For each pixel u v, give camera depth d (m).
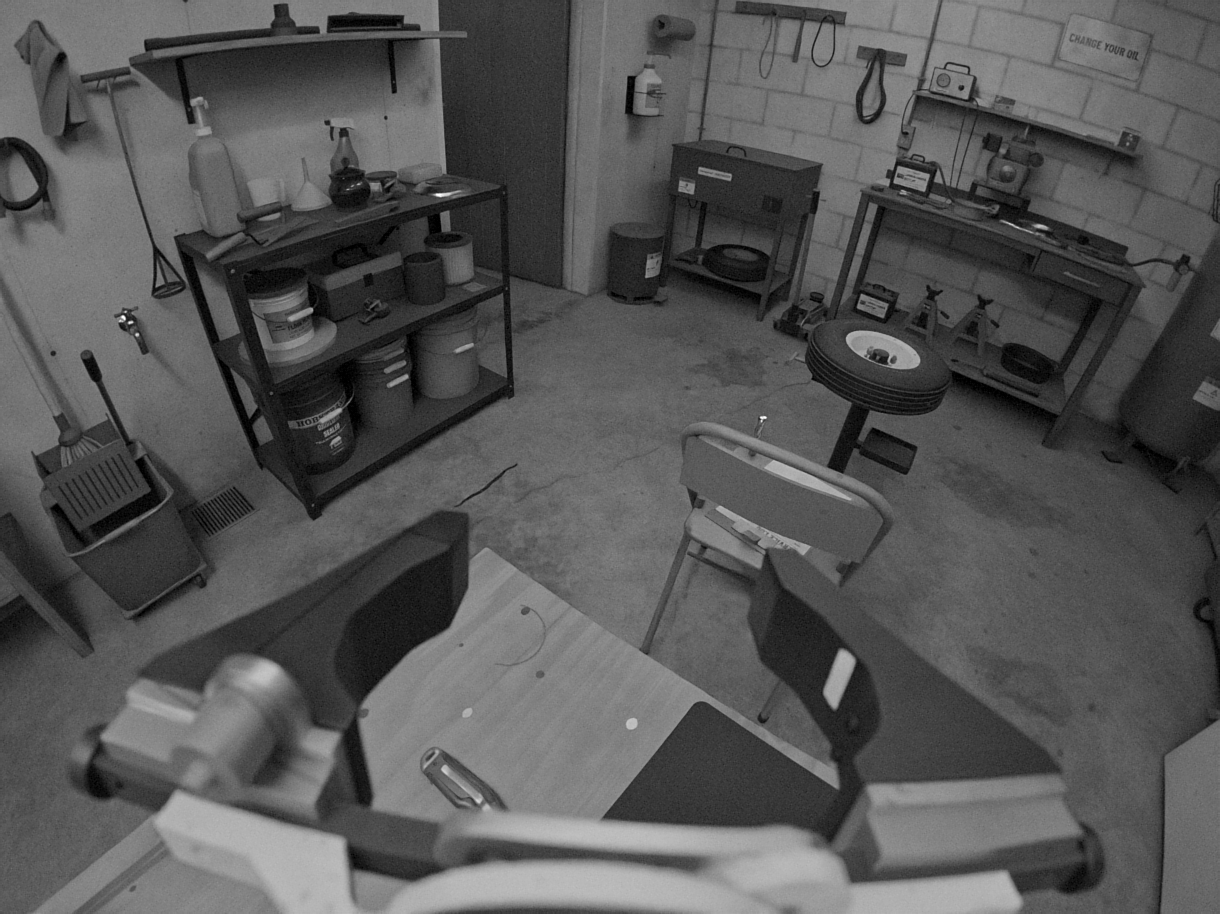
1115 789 1.086
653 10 2.495
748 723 0.563
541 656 0.615
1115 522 1.919
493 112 2.797
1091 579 1.672
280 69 1.344
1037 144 2.171
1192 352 1.802
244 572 1.503
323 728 0.078
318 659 0.091
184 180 1.278
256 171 1.438
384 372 1.826
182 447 1.598
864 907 0.064
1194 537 1.862
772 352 2.803
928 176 2.288
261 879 0.063
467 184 1.719
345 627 0.101
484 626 0.640
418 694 0.563
